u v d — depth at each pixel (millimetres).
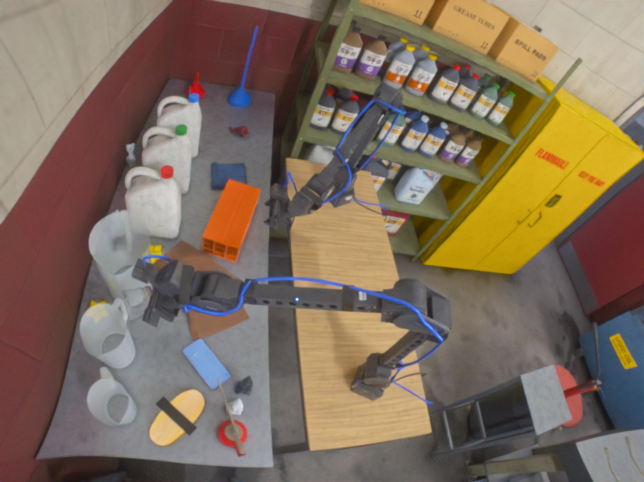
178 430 798
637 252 2682
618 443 1278
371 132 1287
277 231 2344
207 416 878
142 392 846
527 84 1464
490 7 1235
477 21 1297
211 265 1165
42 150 595
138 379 863
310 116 1599
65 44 597
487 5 1228
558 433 2194
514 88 1885
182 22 1482
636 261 2683
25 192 556
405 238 2709
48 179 643
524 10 1508
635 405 2213
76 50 643
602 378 2473
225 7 1459
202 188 1351
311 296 677
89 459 969
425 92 1692
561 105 1534
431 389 2141
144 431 781
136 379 861
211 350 1002
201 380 936
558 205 2264
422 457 1829
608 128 1813
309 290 686
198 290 710
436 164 1953
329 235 1413
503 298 2875
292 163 1593
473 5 1231
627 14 1544
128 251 1084
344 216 1502
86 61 701
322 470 1633
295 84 1905
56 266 739
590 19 1546
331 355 1115
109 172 1110
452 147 1916
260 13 1517
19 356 580
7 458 592
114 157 1136
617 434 1308
